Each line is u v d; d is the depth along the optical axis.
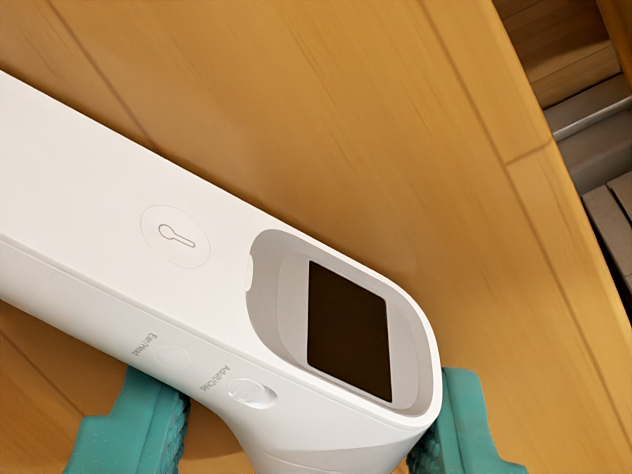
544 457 0.223
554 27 1.032
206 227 0.158
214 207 0.163
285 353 0.150
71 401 0.200
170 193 0.158
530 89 0.164
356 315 0.170
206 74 0.157
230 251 0.158
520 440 0.218
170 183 0.160
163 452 0.146
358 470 0.165
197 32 0.152
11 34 0.149
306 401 0.150
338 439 0.157
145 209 0.151
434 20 0.154
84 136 0.154
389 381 0.163
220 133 0.164
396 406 0.159
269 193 0.172
